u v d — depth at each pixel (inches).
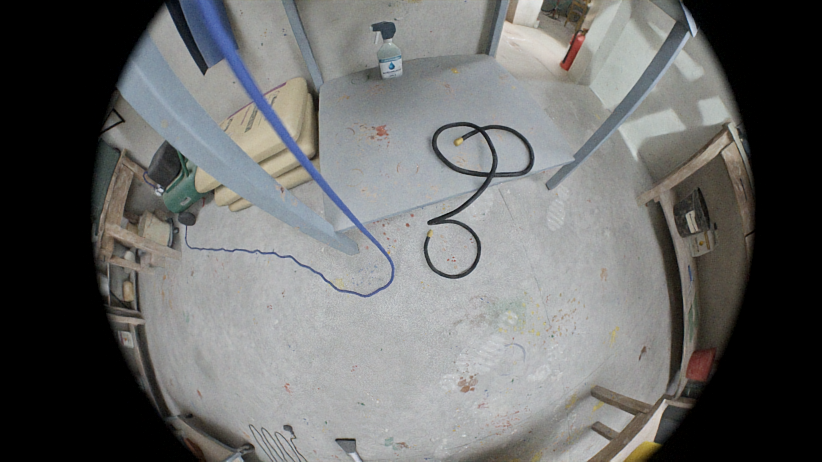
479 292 26.93
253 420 15.00
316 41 22.55
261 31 15.56
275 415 17.01
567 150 24.51
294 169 28.93
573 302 25.68
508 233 29.89
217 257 27.14
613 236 29.46
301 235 29.45
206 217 30.11
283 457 11.84
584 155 21.88
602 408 16.04
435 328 25.21
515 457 14.74
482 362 23.18
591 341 22.76
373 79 29.04
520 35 59.91
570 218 30.78
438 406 20.64
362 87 28.27
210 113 21.53
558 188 32.80
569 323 24.47
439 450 16.94
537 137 25.00
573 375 20.79
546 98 42.34
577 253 28.56
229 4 7.65
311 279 27.12
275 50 20.12
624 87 34.35
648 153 34.89
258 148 20.49
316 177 7.93
